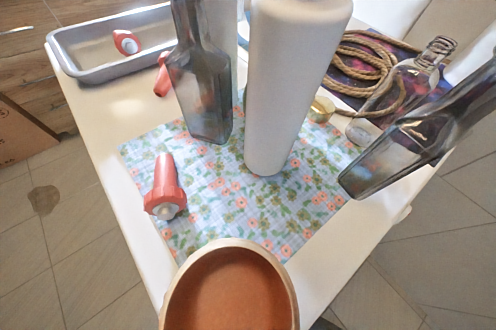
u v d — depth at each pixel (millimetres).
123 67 275
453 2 350
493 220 472
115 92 271
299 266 171
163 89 258
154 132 236
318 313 155
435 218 589
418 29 405
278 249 175
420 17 394
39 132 1076
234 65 209
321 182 214
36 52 824
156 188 162
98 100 261
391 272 894
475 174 454
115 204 190
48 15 773
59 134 1225
